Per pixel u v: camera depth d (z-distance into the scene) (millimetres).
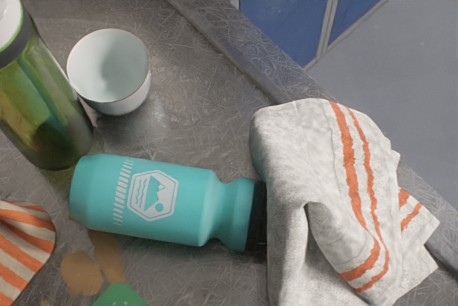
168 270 628
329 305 590
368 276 576
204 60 709
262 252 632
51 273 630
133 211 579
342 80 1697
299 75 700
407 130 1642
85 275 628
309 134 633
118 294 618
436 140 1630
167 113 688
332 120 643
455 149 1620
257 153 610
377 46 1730
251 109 687
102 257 634
